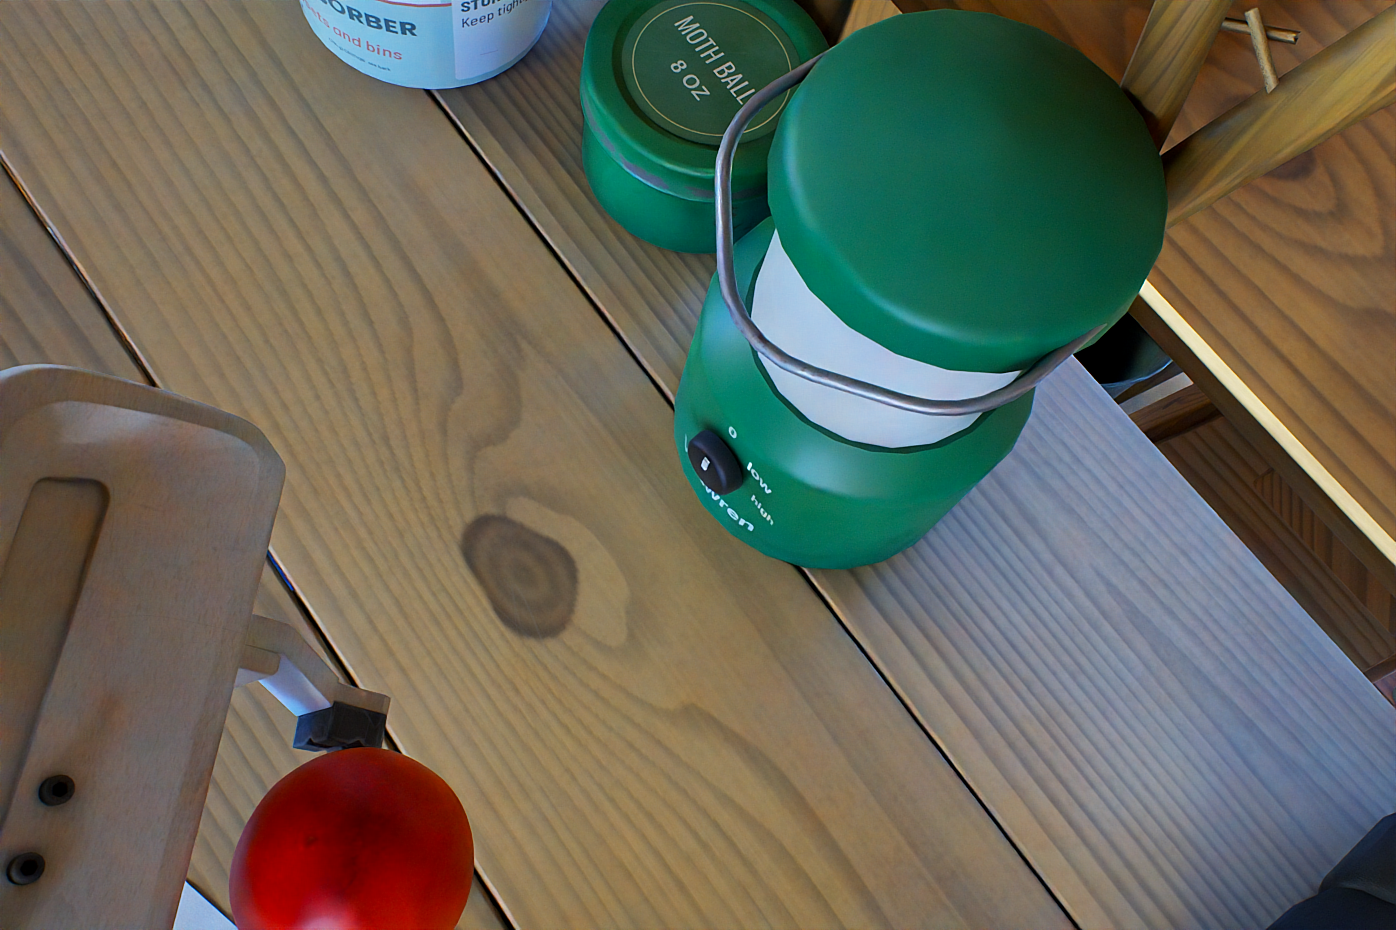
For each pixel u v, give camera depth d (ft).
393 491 1.361
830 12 1.726
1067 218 0.914
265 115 1.517
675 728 1.306
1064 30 1.302
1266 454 1.708
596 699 1.306
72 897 0.819
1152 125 1.031
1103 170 0.937
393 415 1.394
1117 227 0.935
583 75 1.404
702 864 1.259
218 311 1.412
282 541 1.323
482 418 1.408
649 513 1.392
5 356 1.359
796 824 1.287
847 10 1.693
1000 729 1.355
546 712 1.294
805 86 0.968
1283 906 1.327
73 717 0.848
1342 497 1.653
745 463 1.228
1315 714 1.413
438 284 1.464
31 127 1.467
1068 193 0.915
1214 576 1.460
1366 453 1.280
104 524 0.898
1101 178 0.934
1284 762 1.387
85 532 0.895
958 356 0.924
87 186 1.448
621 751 1.289
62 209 1.433
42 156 1.455
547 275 1.489
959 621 1.395
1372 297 1.173
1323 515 1.684
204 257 1.435
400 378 1.412
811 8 1.757
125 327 1.390
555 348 1.454
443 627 1.312
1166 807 1.349
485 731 1.278
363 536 1.337
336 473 1.360
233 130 1.503
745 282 1.217
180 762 0.889
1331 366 1.255
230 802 1.221
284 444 1.364
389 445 1.380
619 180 1.445
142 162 1.470
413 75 1.525
